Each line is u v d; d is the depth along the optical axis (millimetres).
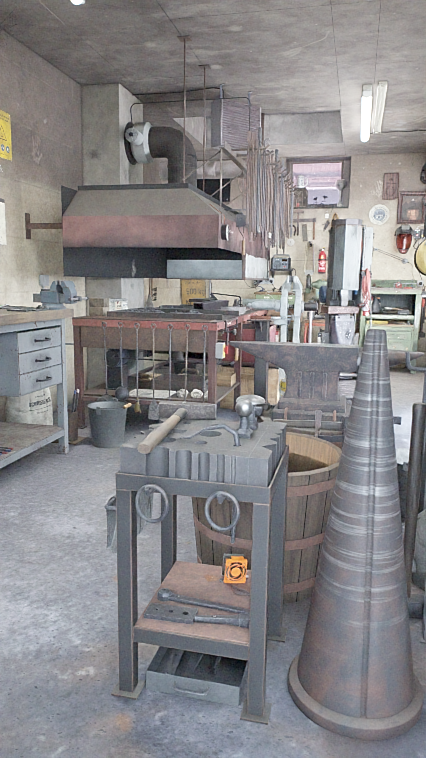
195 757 1318
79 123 4861
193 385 4266
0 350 3037
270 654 1685
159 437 1419
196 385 4261
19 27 3740
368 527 1381
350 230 5040
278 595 1736
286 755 1327
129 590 1462
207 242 3757
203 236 3757
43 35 3858
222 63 4308
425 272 1581
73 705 1472
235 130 4821
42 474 3198
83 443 3811
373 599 1378
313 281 7687
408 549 1847
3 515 2640
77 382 4148
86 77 4652
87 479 3130
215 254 6026
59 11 3509
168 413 1701
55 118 4483
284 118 6779
